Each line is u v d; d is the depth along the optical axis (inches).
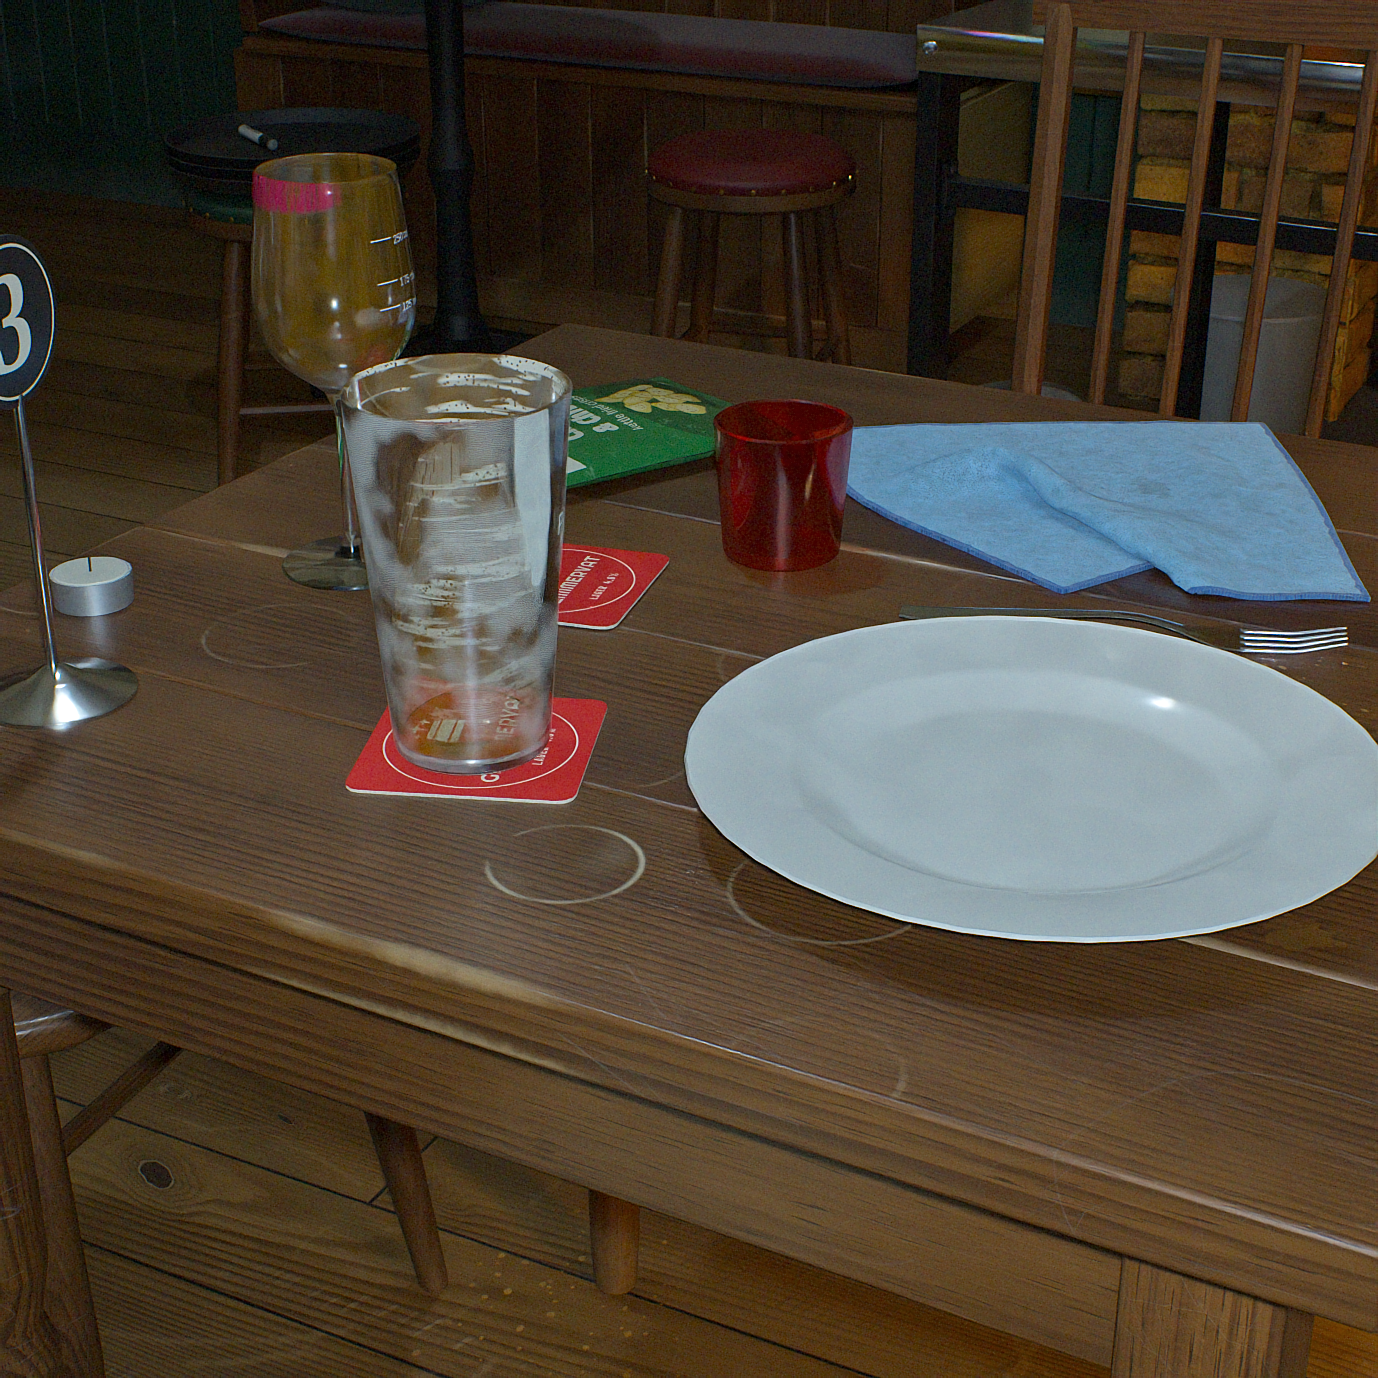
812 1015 29.77
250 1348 65.90
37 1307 43.28
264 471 48.83
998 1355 65.53
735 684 36.98
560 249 158.64
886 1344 65.97
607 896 32.55
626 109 152.14
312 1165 73.69
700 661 39.89
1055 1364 65.19
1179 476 47.80
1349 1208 26.13
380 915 32.10
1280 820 33.17
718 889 32.72
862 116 144.64
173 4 186.21
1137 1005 29.96
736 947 31.29
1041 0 68.79
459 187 142.78
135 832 34.32
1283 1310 27.96
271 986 35.66
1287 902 30.68
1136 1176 26.71
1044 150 69.74
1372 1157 26.99
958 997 30.14
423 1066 34.67
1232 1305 28.26
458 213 143.67
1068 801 34.57
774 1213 32.29
